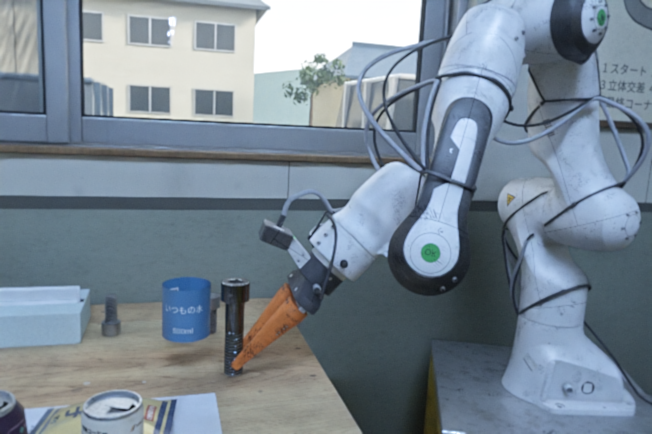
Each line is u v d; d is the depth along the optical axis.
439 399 0.979
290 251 0.775
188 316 0.776
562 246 1.016
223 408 0.708
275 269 1.159
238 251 1.131
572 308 0.959
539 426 0.906
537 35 0.799
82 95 1.079
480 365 1.128
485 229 1.281
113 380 0.766
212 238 1.112
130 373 0.789
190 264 1.109
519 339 1.014
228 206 1.110
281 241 0.762
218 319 1.015
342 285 1.207
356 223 0.763
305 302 0.747
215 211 1.104
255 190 1.119
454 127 0.707
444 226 0.670
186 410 0.698
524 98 1.251
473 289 1.300
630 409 0.961
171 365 0.821
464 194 0.684
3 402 0.509
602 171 0.902
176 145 1.141
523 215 0.994
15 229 1.011
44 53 1.016
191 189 1.085
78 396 0.719
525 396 0.989
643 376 1.494
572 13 0.758
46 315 0.859
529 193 0.990
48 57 1.018
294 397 0.746
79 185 1.028
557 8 0.769
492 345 1.235
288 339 0.940
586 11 0.759
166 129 1.130
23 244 1.019
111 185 1.043
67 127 1.047
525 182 1.016
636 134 1.352
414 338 1.280
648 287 1.446
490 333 1.335
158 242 1.084
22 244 1.018
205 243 1.110
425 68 1.259
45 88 1.028
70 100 1.072
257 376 0.800
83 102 1.081
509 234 1.301
